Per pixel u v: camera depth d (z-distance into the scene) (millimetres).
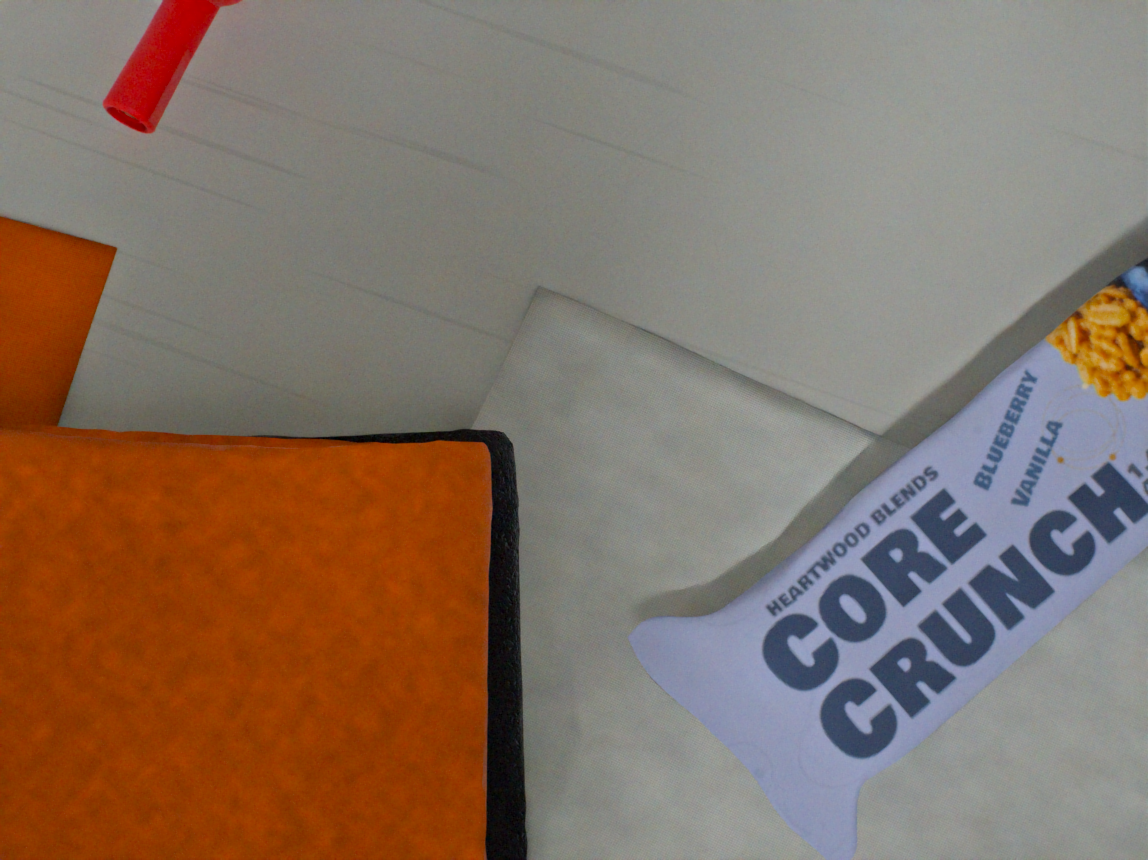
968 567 455
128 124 493
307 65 499
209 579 456
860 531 457
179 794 445
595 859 455
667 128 497
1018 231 492
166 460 457
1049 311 487
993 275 489
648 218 491
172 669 452
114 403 479
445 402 480
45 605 454
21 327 482
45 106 496
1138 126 498
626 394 480
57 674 451
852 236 491
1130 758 462
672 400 480
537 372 481
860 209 492
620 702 464
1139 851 457
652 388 480
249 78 498
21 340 481
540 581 469
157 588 456
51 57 499
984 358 484
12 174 492
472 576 452
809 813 449
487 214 491
